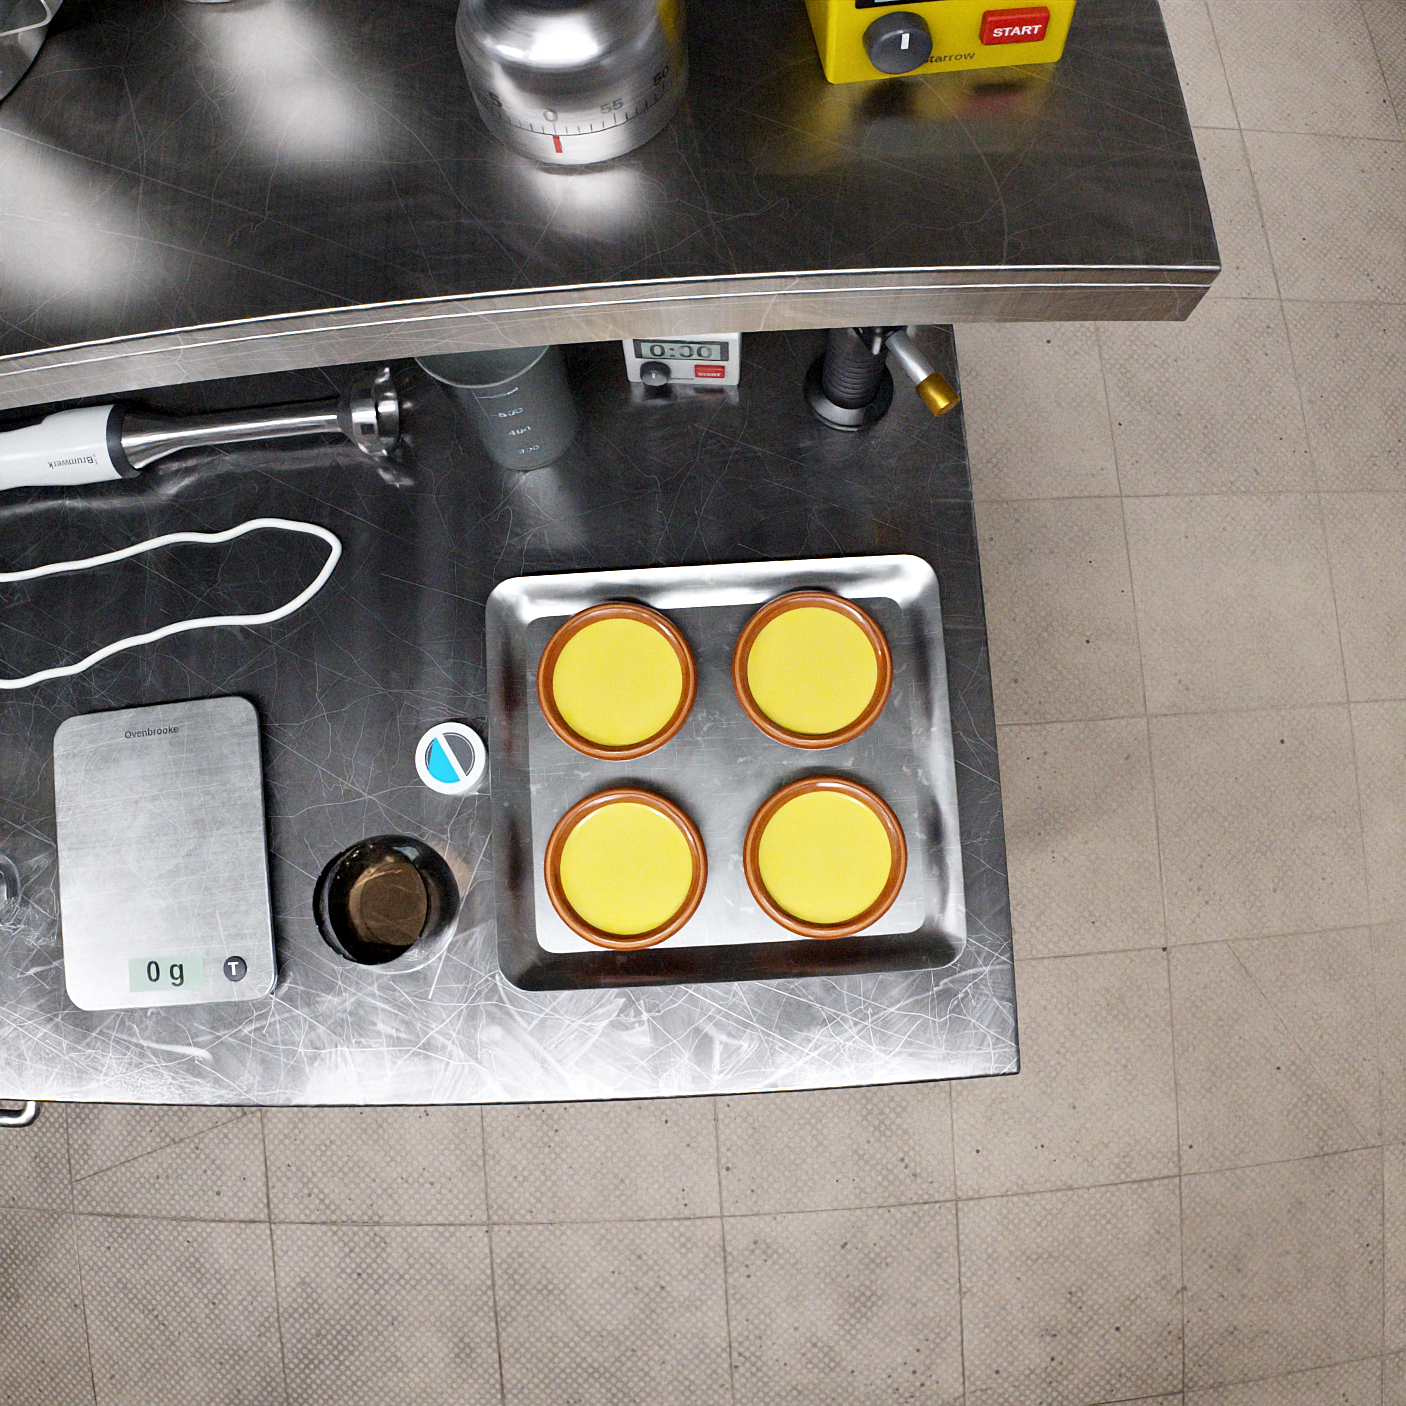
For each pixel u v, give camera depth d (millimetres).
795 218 380
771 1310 1645
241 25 396
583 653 864
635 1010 852
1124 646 1781
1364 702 1766
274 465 914
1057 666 1778
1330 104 1925
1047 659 1779
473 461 912
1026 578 1798
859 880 839
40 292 380
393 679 888
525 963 847
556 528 904
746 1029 849
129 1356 1634
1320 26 1953
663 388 919
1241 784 1749
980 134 384
